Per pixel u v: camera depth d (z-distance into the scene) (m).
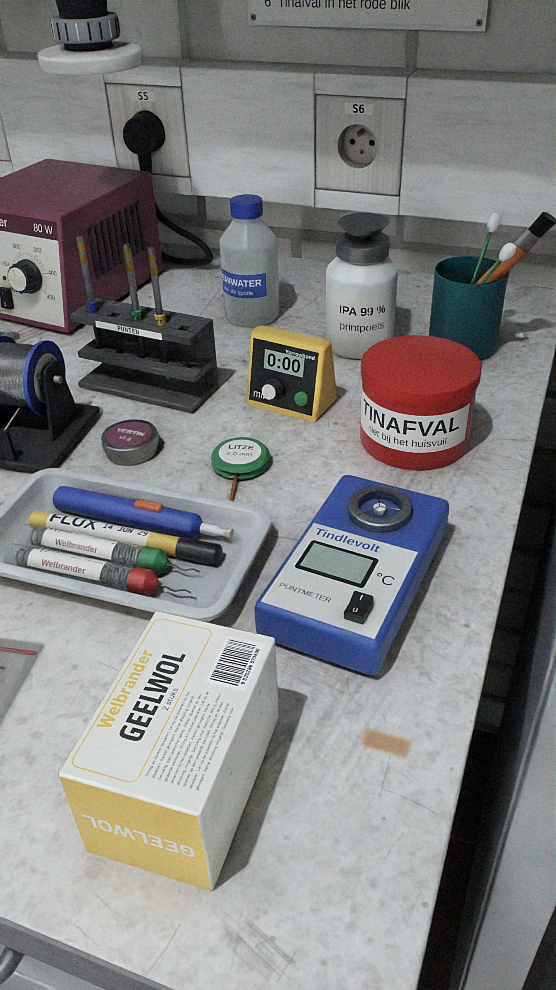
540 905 0.552
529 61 0.686
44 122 0.832
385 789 0.364
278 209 0.844
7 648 0.434
